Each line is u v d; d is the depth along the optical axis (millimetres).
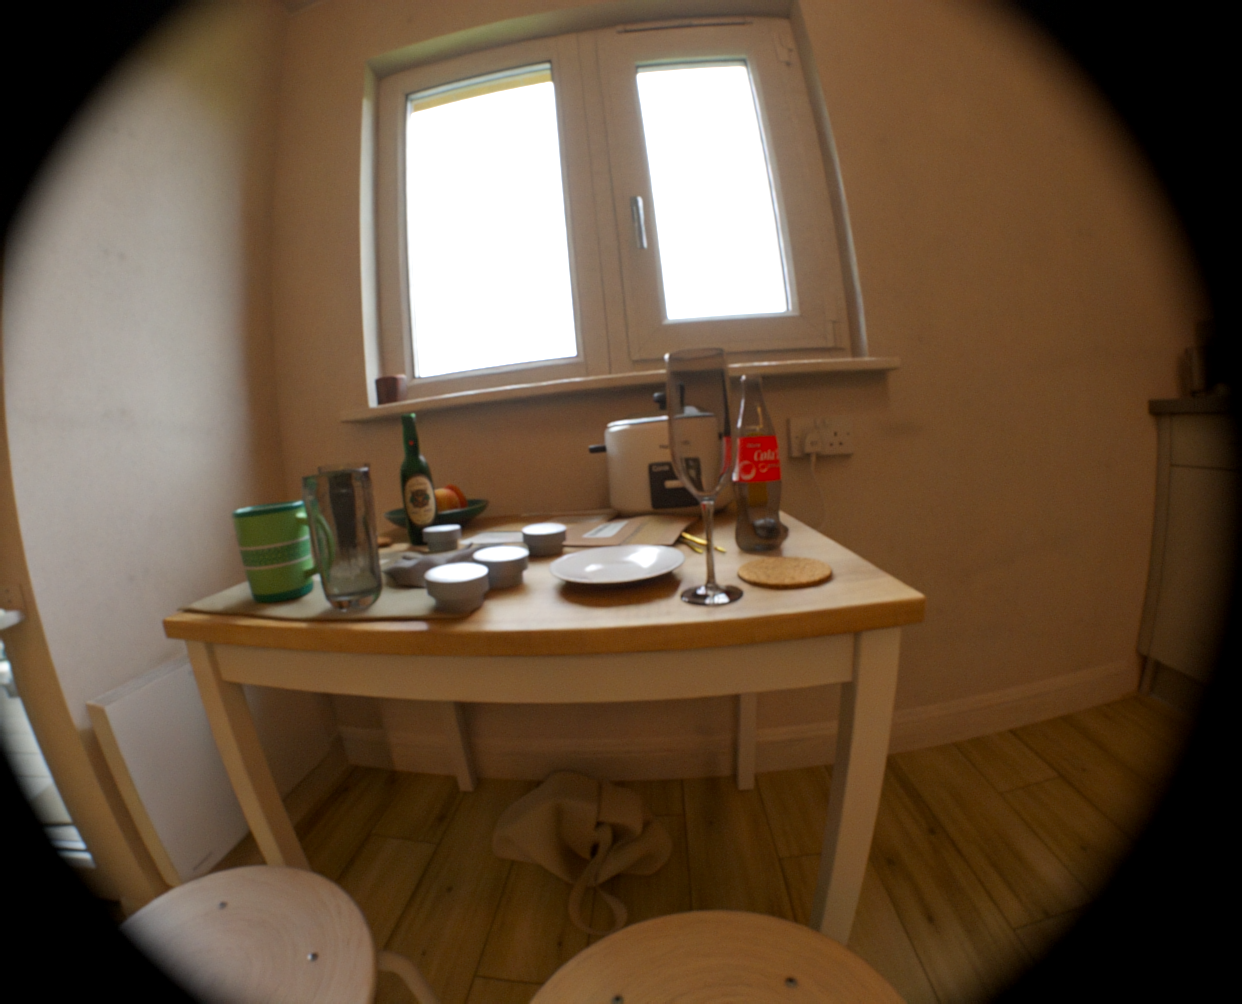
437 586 424
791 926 327
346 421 1059
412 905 770
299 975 284
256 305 1063
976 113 872
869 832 397
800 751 1108
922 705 1076
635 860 847
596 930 714
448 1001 566
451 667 428
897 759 1058
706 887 790
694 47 995
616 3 940
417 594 504
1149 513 939
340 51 1015
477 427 1106
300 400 1147
